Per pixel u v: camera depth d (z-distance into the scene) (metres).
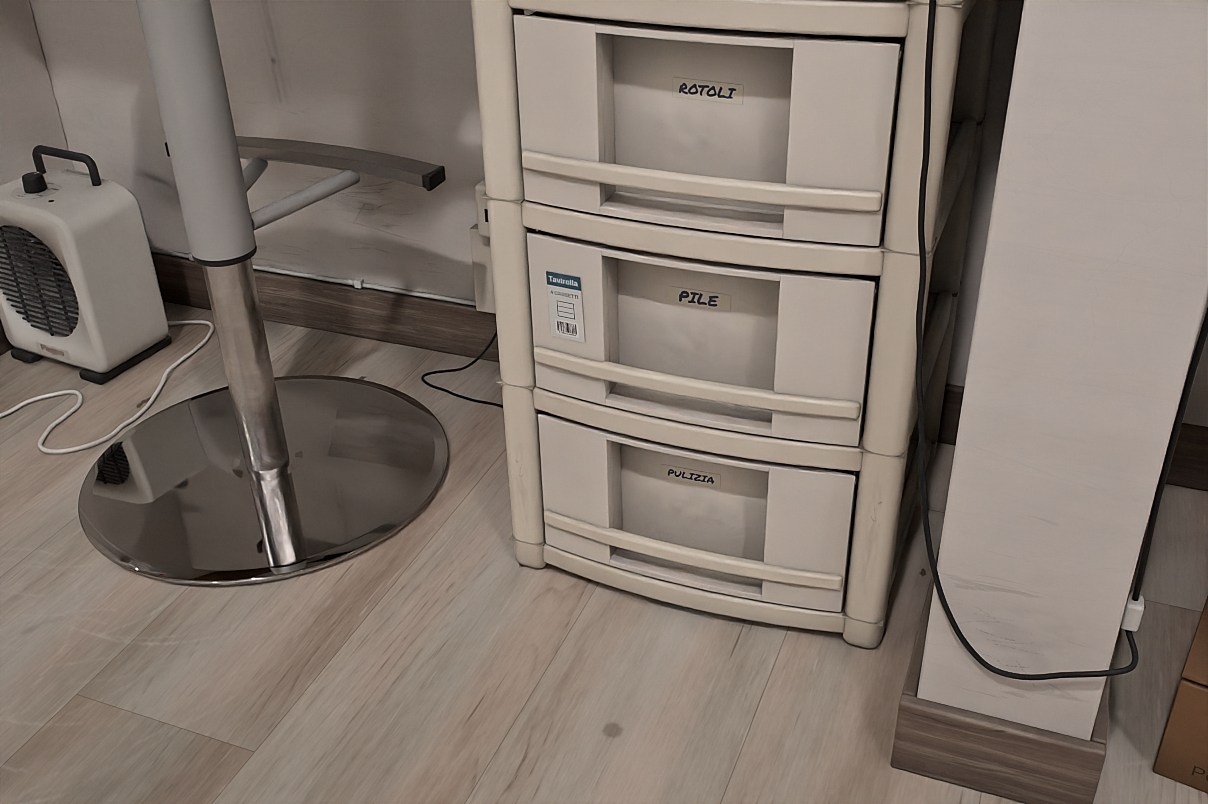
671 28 0.878
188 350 1.628
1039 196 0.725
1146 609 1.143
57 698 1.077
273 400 1.316
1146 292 0.729
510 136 0.974
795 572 1.077
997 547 0.858
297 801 0.972
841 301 0.935
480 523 1.283
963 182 1.172
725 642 1.118
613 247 0.988
